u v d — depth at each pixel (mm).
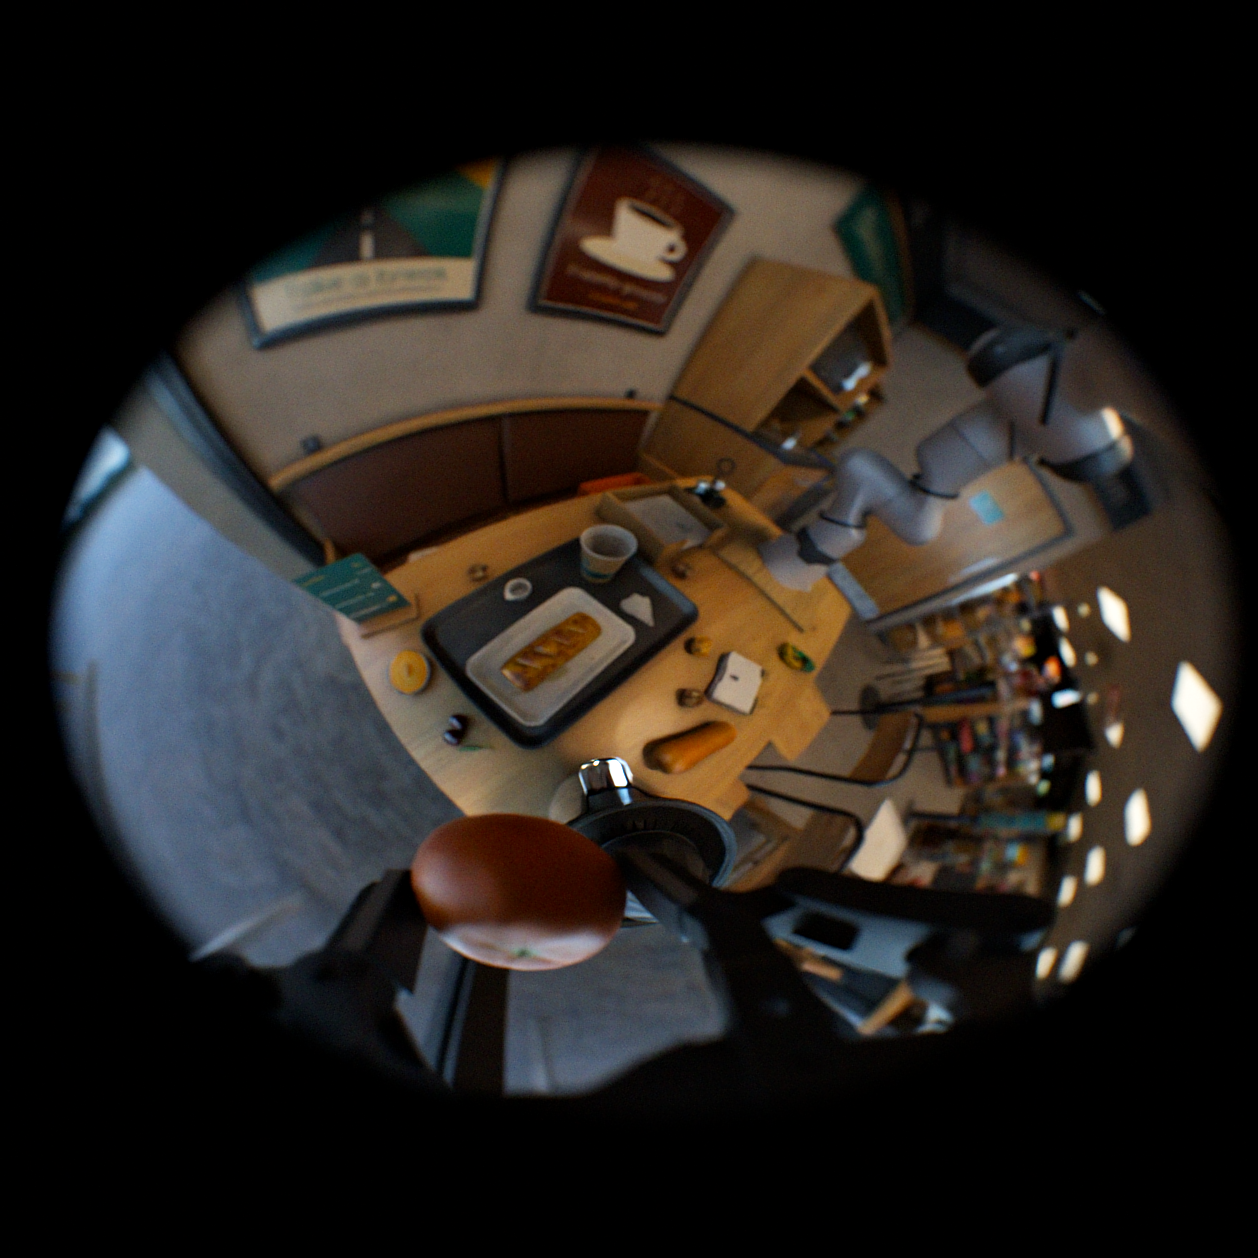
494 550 385
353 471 264
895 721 595
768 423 776
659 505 514
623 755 333
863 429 972
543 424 512
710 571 517
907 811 1412
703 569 513
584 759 315
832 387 434
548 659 312
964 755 1645
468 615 331
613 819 148
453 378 240
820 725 825
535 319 170
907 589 1534
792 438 785
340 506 303
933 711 1907
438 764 244
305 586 137
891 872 374
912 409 607
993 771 1280
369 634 261
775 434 752
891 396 630
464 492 569
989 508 655
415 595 304
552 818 175
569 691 332
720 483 545
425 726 258
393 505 428
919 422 645
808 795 1181
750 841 972
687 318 264
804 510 1684
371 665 252
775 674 472
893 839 389
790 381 369
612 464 847
